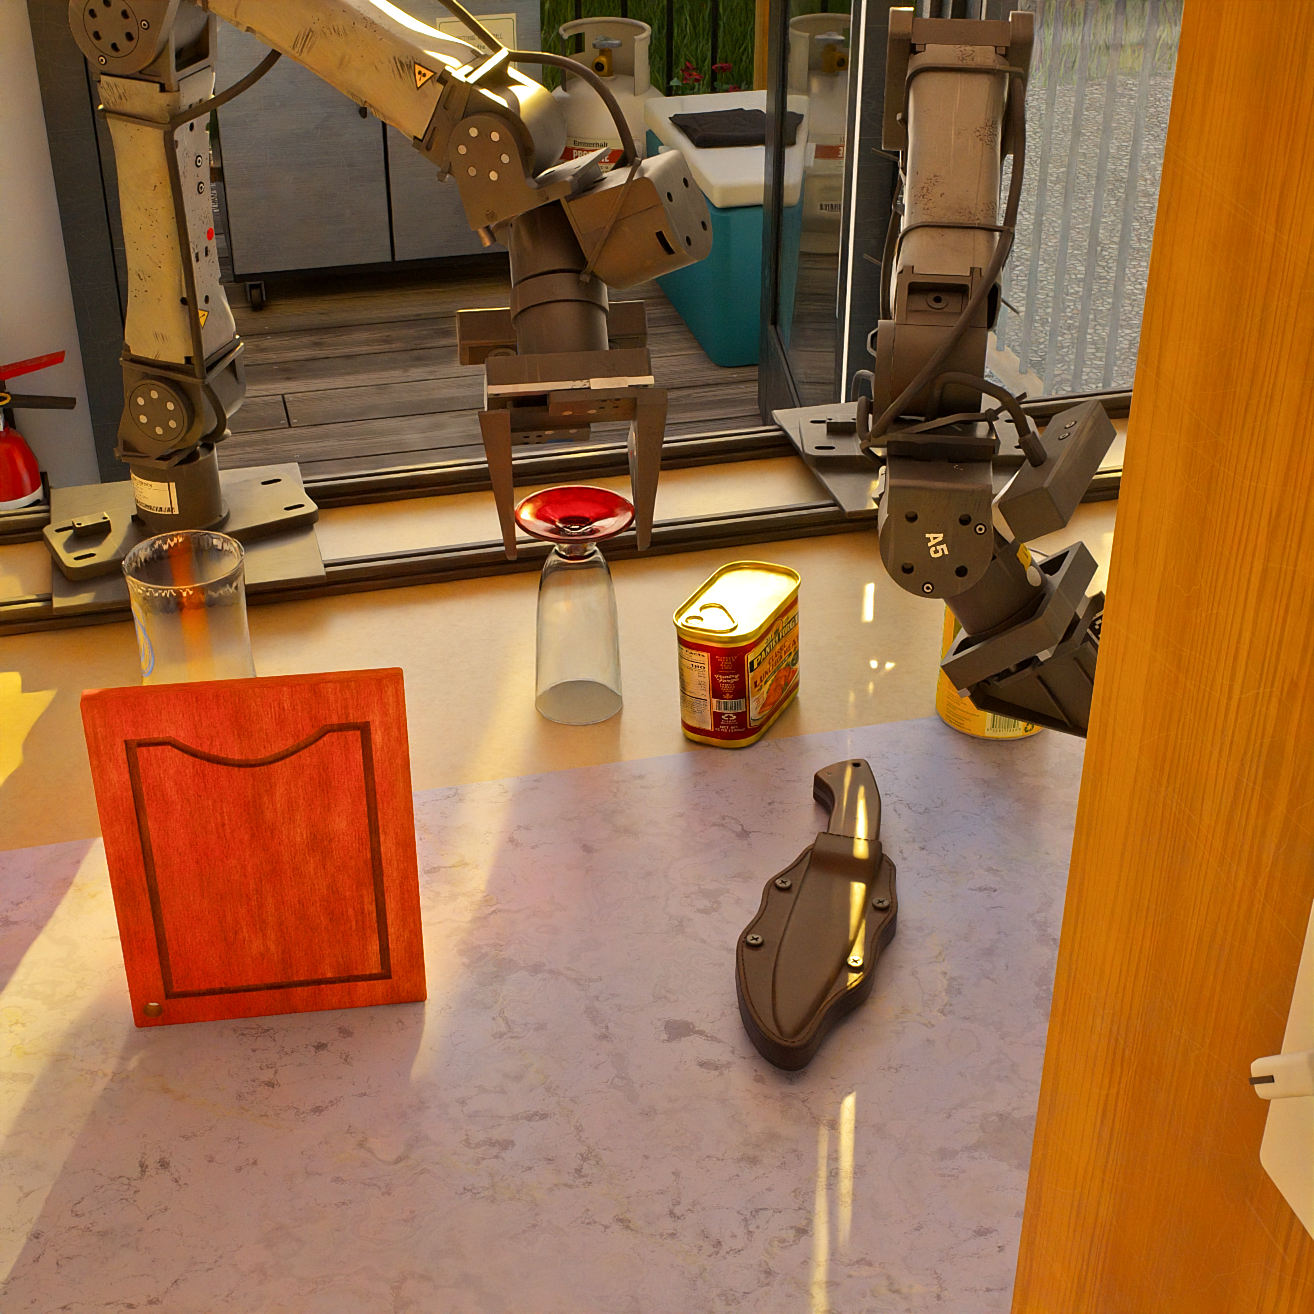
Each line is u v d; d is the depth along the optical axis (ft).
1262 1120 1.507
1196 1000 1.588
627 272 4.086
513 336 4.385
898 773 4.208
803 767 4.225
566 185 3.994
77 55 6.801
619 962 3.695
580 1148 3.301
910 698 4.465
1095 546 5.062
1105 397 5.660
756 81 15.501
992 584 3.816
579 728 4.361
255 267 13.078
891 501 3.558
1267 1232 1.522
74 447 7.702
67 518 4.988
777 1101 3.394
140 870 3.372
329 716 3.272
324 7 4.037
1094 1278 1.861
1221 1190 1.587
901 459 3.690
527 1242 3.132
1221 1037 1.554
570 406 4.057
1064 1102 1.877
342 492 5.212
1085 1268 1.879
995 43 3.996
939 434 3.672
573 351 4.084
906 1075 3.447
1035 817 4.078
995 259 3.725
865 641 4.671
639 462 4.117
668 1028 3.545
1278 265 1.335
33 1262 3.096
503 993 3.622
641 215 4.006
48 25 6.731
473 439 11.769
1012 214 3.819
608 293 13.707
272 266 13.102
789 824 4.056
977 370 3.670
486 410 4.182
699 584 4.894
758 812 4.090
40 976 3.658
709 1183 3.237
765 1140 3.317
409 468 5.272
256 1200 3.204
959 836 4.023
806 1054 3.412
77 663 4.580
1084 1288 1.887
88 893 3.862
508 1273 3.080
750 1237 3.142
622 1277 3.074
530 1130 3.335
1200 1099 1.603
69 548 4.789
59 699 4.453
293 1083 3.427
